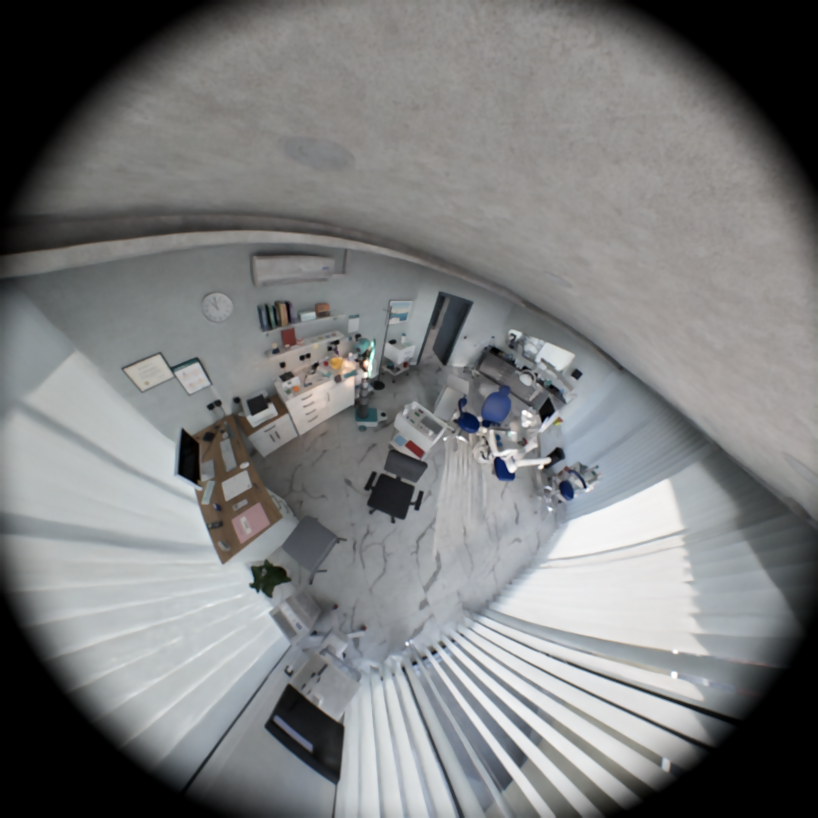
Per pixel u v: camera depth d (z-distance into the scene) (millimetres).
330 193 396
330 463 2260
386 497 1748
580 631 439
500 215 336
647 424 1661
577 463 2441
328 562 1384
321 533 1283
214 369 1171
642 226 93
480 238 637
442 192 310
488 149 120
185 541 545
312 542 1195
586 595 675
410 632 1024
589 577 824
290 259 1115
